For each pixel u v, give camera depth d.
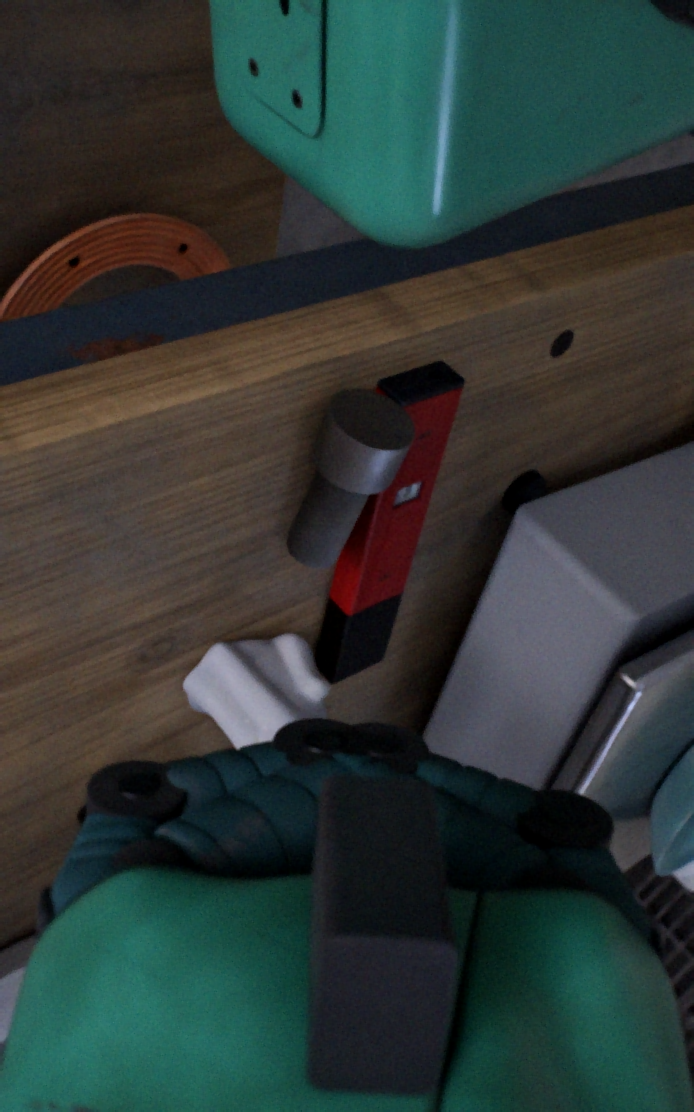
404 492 0.427
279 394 0.364
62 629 0.372
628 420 0.531
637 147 0.263
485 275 0.424
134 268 0.996
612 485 0.519
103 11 0.828
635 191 0.535
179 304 0.403
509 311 0.414
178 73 0.899
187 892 0.151
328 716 0.536
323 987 0.118
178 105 0.918
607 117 0.247
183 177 0.966
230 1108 0.124
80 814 0.448
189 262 1.002
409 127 0.219
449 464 0.457
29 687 0.381
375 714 0.568
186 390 0.343
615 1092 0.140
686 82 0.256
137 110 0.898
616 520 0.499
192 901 0.150
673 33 0.242
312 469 0.401
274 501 0.399
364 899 0.122
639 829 0.614
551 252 0.446
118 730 0.432
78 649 0.384
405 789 0.142
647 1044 0.146
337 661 0.476
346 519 0.394
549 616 0.488
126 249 0.951
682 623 0.493
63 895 0.161
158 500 0.361
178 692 0.441
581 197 0.521
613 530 0.493
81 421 0.325
